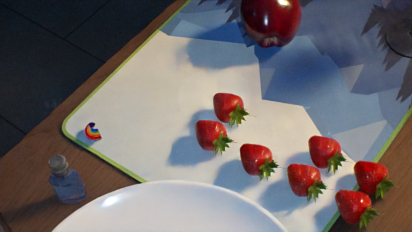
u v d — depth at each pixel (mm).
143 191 789
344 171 842
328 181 836
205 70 961
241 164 863
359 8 1004
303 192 806
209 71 959
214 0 1043
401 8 997
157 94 944
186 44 994
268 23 923
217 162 868
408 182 826
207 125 862
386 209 808
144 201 788
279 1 926
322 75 935
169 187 788
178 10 1038
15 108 1978
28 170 893
